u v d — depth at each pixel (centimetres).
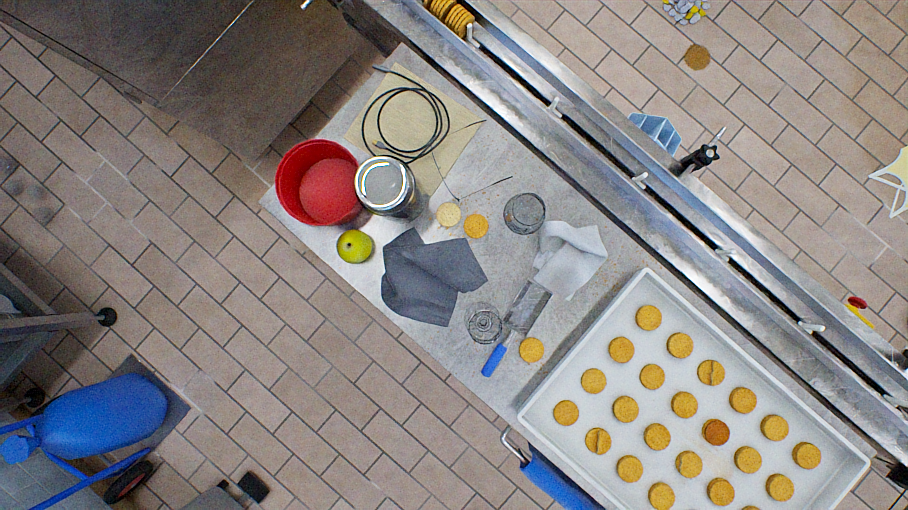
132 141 190.0
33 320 153.4
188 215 188.8
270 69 143.5
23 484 160.7
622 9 192.2
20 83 191.0
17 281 163.1
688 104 190.6
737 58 191.4
